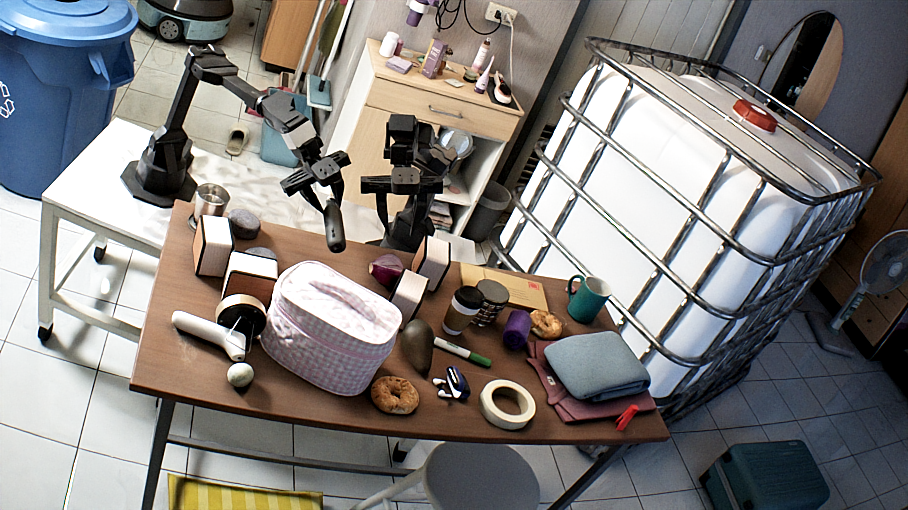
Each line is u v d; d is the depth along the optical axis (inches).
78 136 87.73
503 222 129.69
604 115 83.35
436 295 56.00
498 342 52.33
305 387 41.79
